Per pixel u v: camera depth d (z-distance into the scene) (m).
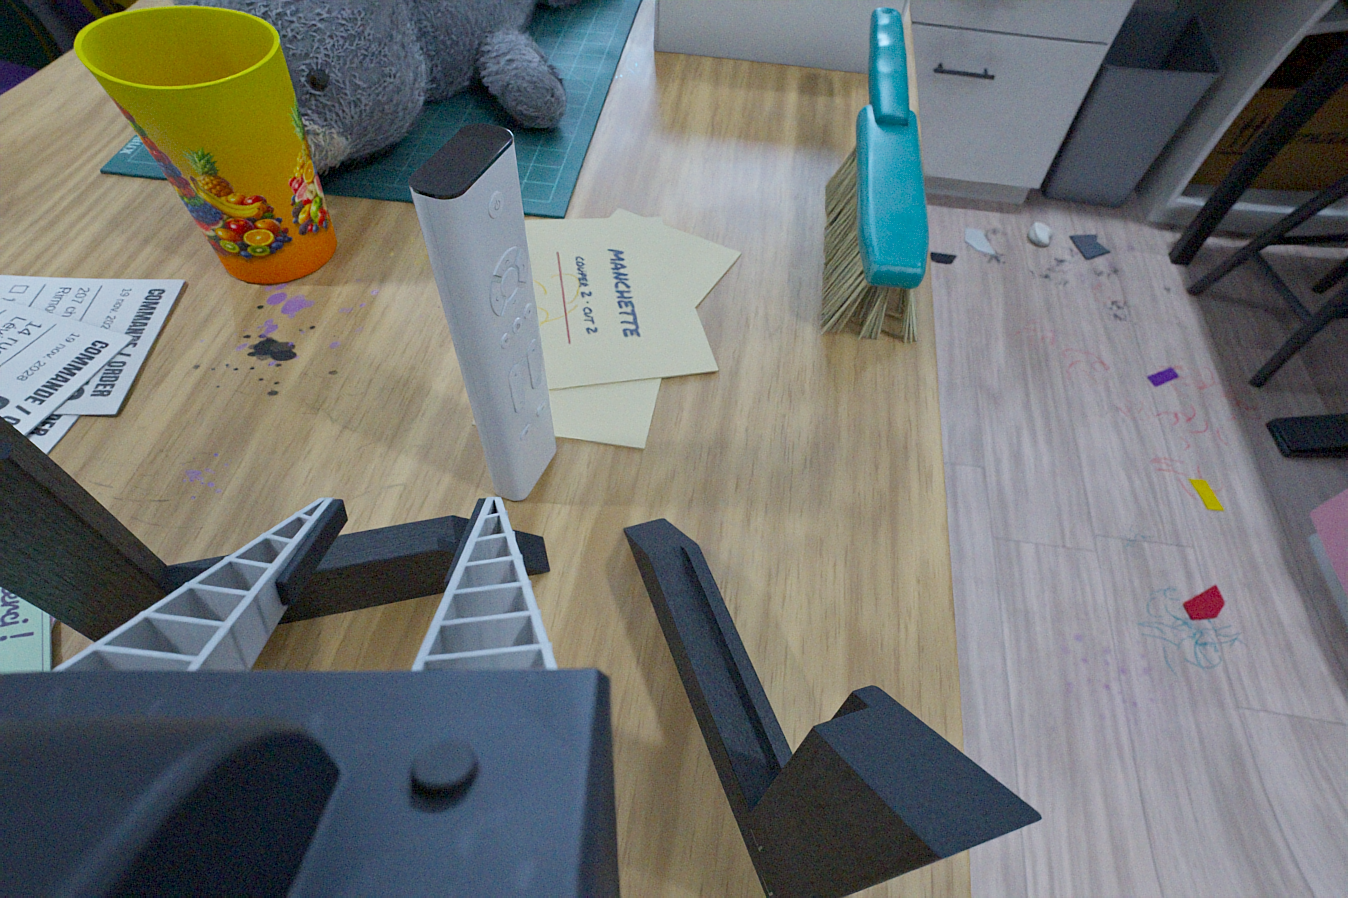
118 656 0.126
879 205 0.421
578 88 0.586
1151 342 1.740
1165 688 1.258
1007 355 1.696
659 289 0.459
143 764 0.051
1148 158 1.897
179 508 0.360
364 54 0.441
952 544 1.405
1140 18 1.897
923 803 0.141
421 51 0.503
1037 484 1.493
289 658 0.320
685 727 0.310
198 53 0.399
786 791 0.208
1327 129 1.827
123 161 0.512
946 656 0.332
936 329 1.735
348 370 0.414
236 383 0.406
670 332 0.438
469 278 0.251
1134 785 1.165
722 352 0.434
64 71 0.574
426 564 0.315
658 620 0.335
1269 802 1.161
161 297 0.438
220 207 0.399
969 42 1.651
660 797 0.294
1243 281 1.884
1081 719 1.223
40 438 0.379
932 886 0.279
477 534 0.161
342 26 0.432
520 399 0.318
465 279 0.251
